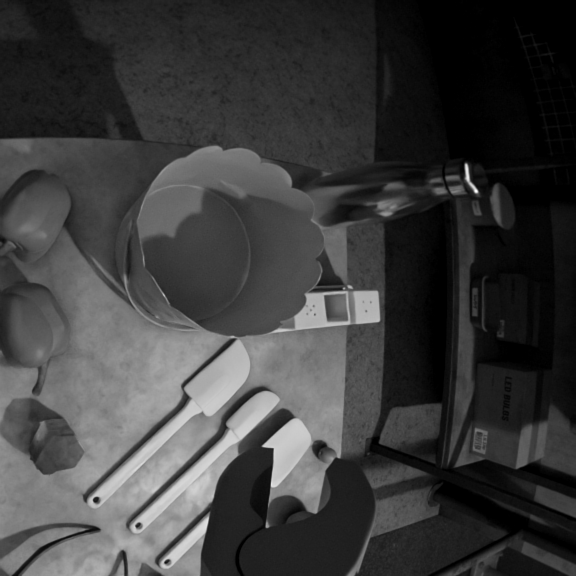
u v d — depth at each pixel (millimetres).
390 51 1175
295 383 626
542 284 1190
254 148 1087
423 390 1544
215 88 997
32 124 851
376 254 1329
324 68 1099
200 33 928
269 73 1040
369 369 1412
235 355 571
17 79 796
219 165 435
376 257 1331
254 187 466
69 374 501
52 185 383
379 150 1249
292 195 443
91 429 526
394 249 1356
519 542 1390
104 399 525
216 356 570
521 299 1090
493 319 1122
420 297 1447
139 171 474
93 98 888
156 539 593
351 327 1347
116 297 503
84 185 454
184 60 940
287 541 202
